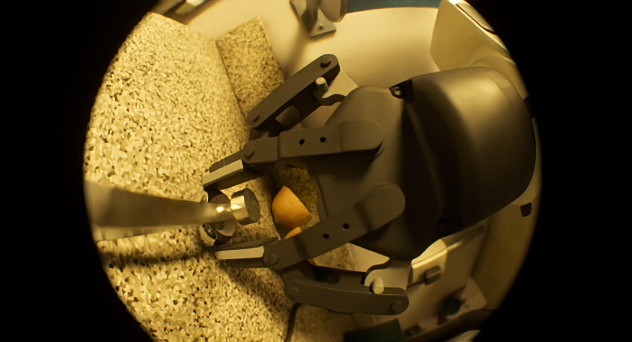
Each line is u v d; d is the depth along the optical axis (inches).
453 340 23.92
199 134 4.99
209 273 3.56
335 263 12.41
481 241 13.41
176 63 4.11
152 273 2.06
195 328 2.24
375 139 2.53
